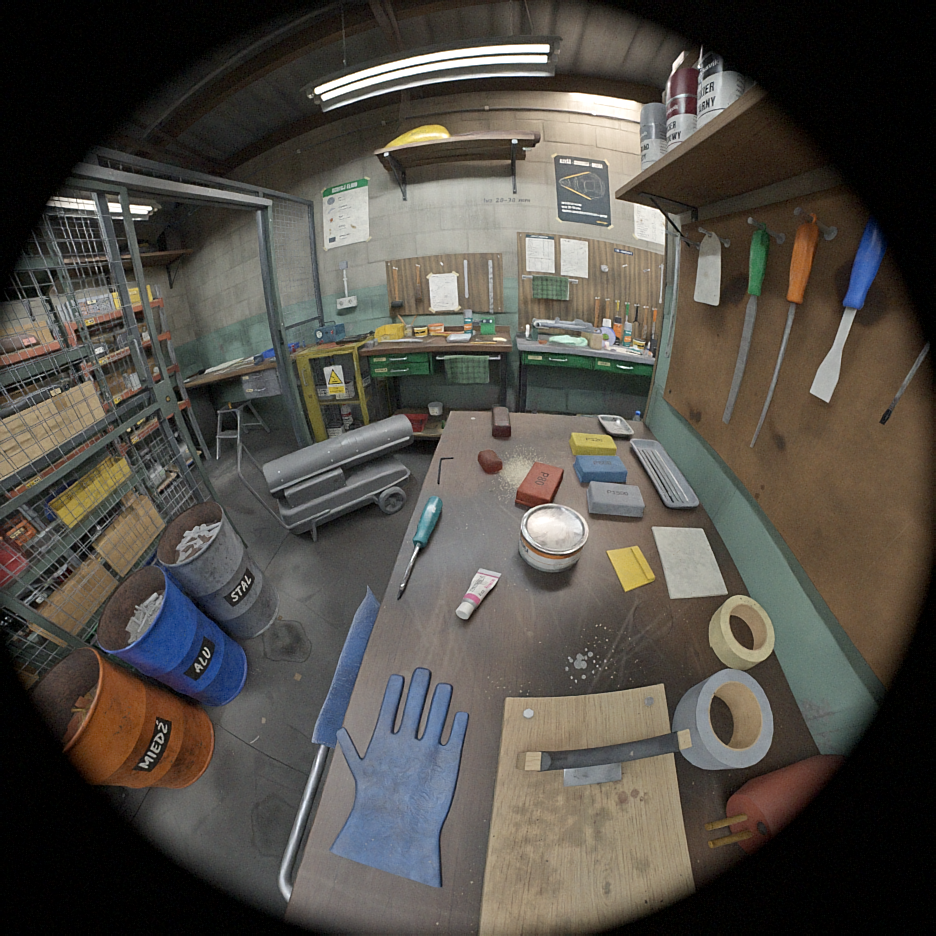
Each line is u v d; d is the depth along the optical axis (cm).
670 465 58.5
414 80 61.9
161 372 83.9
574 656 29.2
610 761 15.1
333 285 206.6
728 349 35.7
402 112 111.4
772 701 15.4
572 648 30.2
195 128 78.5
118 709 30.8
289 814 43.4
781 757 10.3
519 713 22.9
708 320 40.0
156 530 91.9
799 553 20.0
